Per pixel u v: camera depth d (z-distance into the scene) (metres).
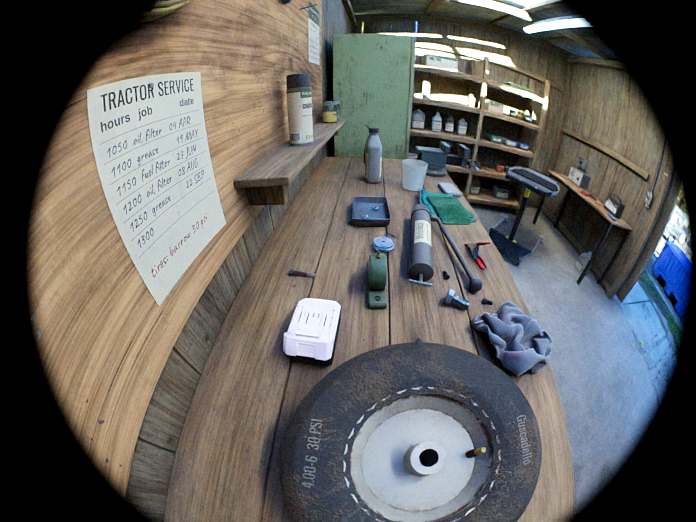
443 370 0.270
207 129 0.297
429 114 2.467
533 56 1.634
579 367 1.100
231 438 0.257
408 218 0.725
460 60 1.945
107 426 0.107
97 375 0.119
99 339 0.133
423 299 0.478
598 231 1.794
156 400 0.214
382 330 0.422
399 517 0.150
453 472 0.194
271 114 0.521
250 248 0.540
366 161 0.883
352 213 0.684
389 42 0.876
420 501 0.170
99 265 0.142
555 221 2.604
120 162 0.150
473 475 0.186
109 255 0.156
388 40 0.868
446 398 0.258
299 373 0.354
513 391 0.235
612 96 1.026
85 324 0.117
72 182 0.091
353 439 0.216
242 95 0.369
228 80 0.307
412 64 0.951
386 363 0.280
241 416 0.287
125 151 0.153
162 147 0.212
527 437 0.184
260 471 0.226
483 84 1.770
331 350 0.341
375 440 0.236
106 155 0.127
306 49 0.651
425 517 0.148
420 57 2.002
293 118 0.542
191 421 0.262
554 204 2.644
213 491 0.183
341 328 0.424
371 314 0.449
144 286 0.213
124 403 0.147
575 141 1.957
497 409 0.222
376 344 0.400
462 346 0.391
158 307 0.237
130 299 0.188
